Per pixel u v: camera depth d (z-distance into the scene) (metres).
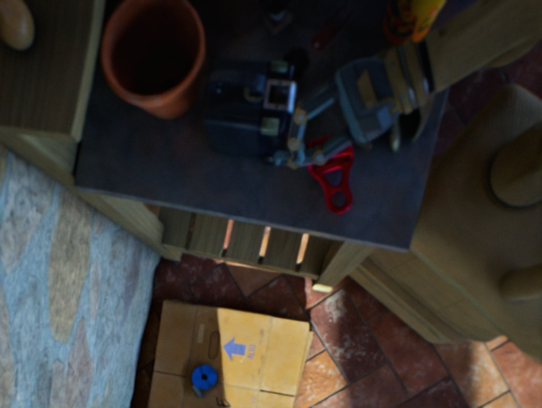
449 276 0.914
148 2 0.615
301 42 0.689
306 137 0.706
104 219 1.115
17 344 0.870
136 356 1.655
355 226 0.713
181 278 1.636
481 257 0.833
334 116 0.696
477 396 1.542
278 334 1.564
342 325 1.577
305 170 0.713
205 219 1.326
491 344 1.514
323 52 0.686
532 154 0.712
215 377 1.588
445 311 1.274
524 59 1.403
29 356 0.920
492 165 0.796
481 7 0.426
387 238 0.708
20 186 0.766
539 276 0.701
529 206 0.806
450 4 0.657
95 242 1.116
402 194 0.697
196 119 0.726
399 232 0.705
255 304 1.610
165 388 1.645
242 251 1.322
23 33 0.508
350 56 0.681
